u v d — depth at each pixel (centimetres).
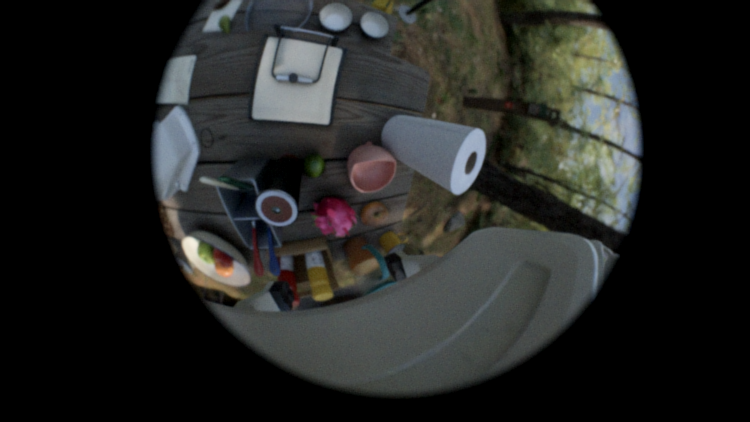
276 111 19.4
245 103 16.3
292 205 14.6
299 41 17.3
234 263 15.6
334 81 24.4
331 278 26.7
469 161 24.7
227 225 16.0
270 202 12.7
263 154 21.3
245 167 16.1
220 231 14.2
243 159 18.5
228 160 16.0
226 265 10.6
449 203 244.8
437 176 22.3
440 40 124.8
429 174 24.3
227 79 12.0
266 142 21.3
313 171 23.9
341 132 30.7
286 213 14.2
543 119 93.2
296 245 28.2
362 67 28.5
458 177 20.9
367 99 31.8
